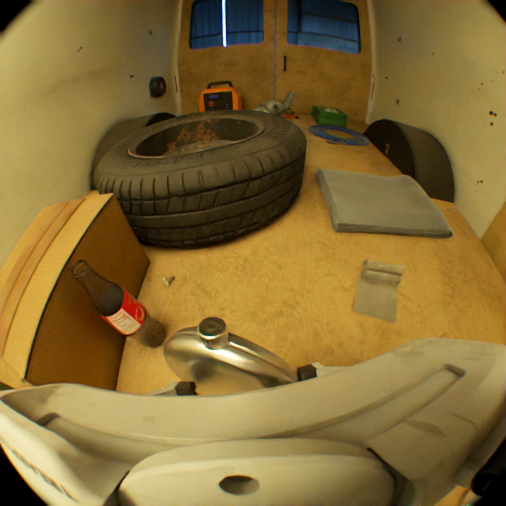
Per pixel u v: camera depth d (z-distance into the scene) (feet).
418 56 1.915
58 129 1.551
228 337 0.315
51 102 1.225
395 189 1.998
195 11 9.561
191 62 3.879
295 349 1.039
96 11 0.798
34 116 1.052
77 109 1.757
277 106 2.737
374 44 3.026
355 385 0.194
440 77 1.702
